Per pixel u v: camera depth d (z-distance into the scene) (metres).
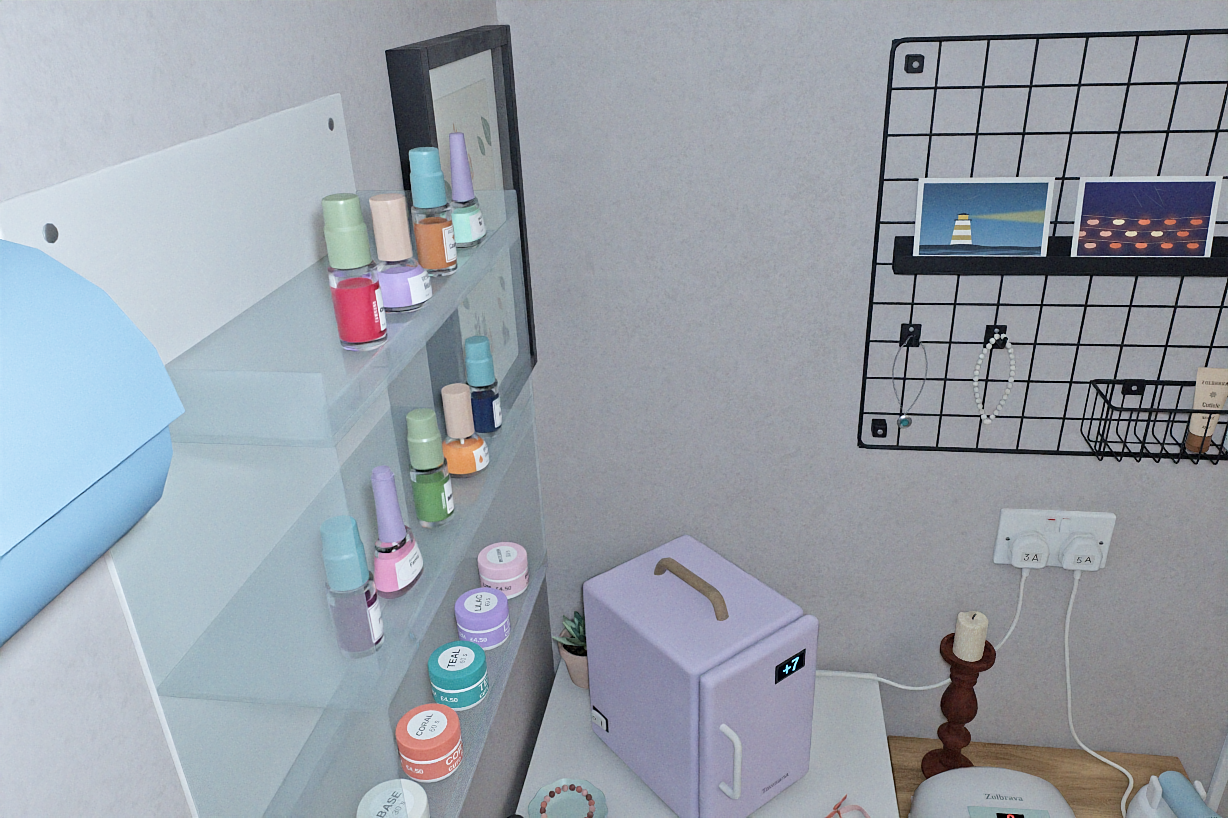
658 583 1.171
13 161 0.383
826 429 1.245
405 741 0.598
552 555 1.399
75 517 0.255
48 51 0.400
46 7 0.399
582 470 1.326
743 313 1.189
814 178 1.103
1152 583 1.280
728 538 1.343
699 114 1.089
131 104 0.454
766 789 1.152
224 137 0.527
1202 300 1.104
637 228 1.160
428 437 0.580
